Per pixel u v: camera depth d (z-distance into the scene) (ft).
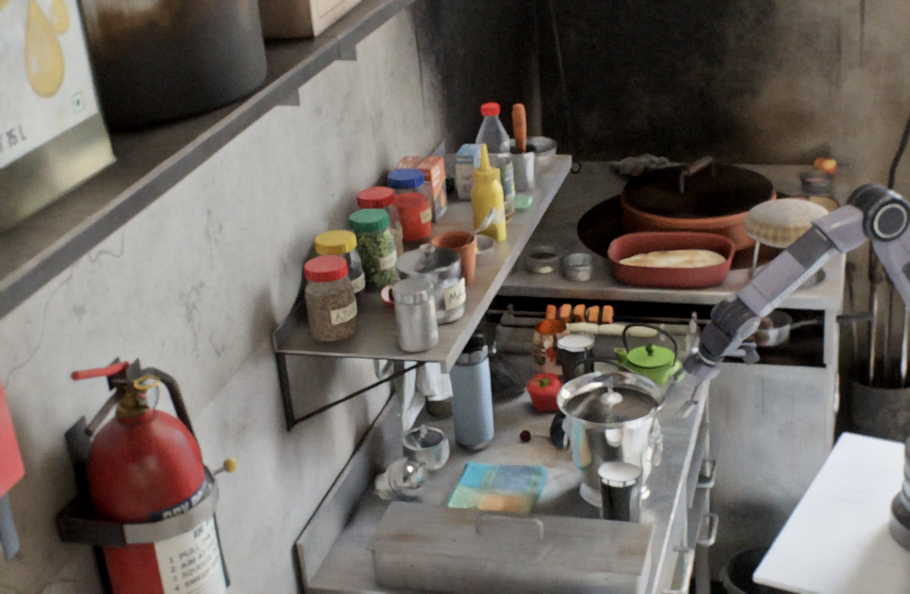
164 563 5.618
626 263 10.920
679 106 13.060
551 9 12.747
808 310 11.003
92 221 3.699
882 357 12.971
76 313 5.673
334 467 8.556
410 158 9.204
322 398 8.315
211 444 6.911
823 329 11.038
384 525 8.082
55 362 5.541
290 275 7.772
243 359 7.227
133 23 4.277
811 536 8.383
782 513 11.217
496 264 8.429
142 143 4.268
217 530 6.069
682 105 13.048
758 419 10.912
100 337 5.860
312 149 7.999
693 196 11.390
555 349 10.006
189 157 4.208
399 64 9.402
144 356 6.227
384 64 9.114
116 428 5.519
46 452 5.507
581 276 10.873
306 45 5.245
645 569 7.728
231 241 7.030
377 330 7.713
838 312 11.741
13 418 5.282
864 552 8.196
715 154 13.167
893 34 12.266
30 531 5.423
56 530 5.600
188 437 5.640
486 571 7.759
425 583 7.912
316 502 8.294
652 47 12.889
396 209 8.715
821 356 10.671
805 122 12.808
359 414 8.944
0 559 5.240
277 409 7.678
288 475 7.867
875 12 12.227
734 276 10.760
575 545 7.753
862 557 8.154
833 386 10.635
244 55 4.600
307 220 7.973
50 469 5.539
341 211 8.483
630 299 10.718
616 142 13.378
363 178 8.827
